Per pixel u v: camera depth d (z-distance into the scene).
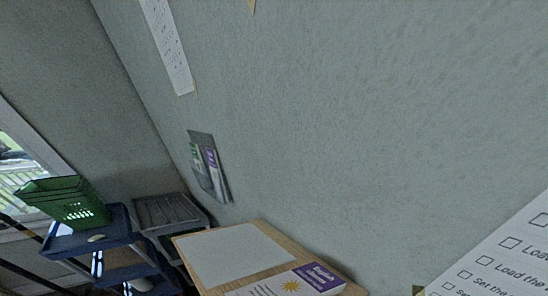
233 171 0.618
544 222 0.149
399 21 0.154
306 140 0.300
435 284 0.253
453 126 0.162
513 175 0.150
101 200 1.401
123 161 1.434
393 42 0.164
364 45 0.180
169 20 0.436
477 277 0.208
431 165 0.188
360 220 0.299
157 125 1.270
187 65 0.482
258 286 0.350
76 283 1.982
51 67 1.023
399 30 0.157
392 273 0.305
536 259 0.164
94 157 1.351
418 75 0.162
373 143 0.221
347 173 0.272
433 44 0.147
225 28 0.312
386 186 0.236
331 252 0.413
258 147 0.423
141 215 1.409
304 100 0.265
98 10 0.903
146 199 1.652
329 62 0.213
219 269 0.442
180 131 0.881
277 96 0.300
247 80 0.336
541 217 0.149
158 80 0.739
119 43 0.918
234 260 0.467
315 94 0.247
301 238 0.489
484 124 0.148
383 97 0.190
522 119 0.133
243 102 0.379
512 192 0.155
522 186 0.149
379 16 0.162
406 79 0.170
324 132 0.266
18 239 1.501
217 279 0.416
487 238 0.183
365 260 0.339
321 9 0.193
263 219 0.632
